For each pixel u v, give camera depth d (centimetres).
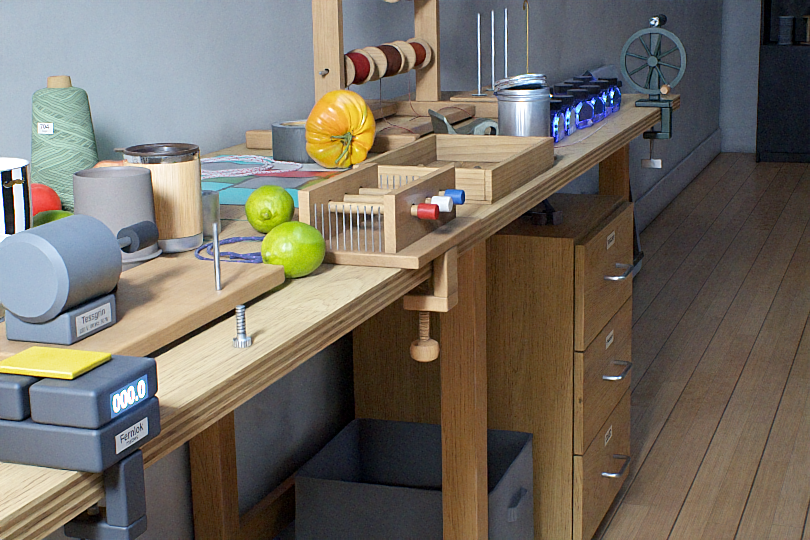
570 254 256.3
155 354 115.7
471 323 205.4
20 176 135.8
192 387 106.7
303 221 148.3
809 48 740.3
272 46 250.0
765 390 378.3
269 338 119.7
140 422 93.3
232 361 113.3
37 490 86.9
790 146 754.5
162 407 102.2
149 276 132.8
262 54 246.4
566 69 455.1
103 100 199.6
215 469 226.1
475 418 208.5
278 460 262.7
